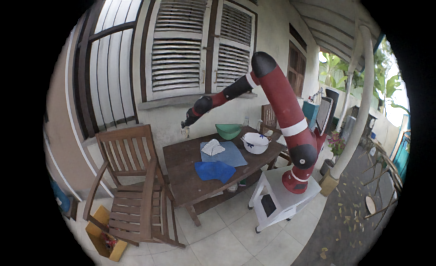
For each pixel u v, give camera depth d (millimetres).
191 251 500
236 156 805
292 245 503
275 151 889
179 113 891
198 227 724
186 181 568
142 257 269
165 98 767
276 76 314
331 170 916
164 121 835
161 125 831
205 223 771
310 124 2590
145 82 608
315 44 2047
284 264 345
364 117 456
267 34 1007
